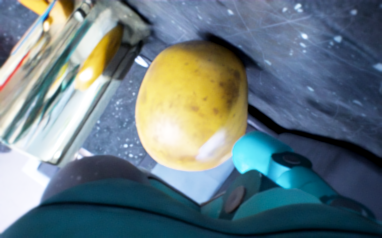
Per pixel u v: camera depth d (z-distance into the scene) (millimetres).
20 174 717
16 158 716
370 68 116
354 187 214
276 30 138
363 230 52
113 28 281
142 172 69
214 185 422
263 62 192
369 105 148
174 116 184
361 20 110
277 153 162
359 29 110
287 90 214
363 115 165
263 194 76
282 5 115
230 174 391
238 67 196
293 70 171
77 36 274
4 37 696
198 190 481
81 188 55
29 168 709
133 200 53
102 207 51
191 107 182
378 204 214
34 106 271
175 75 187
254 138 171
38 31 281
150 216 51
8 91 273
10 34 696
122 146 709
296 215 55
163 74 190
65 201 52
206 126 183
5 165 716
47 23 280
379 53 110
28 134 272
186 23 223
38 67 272
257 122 359
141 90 201
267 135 173
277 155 160
